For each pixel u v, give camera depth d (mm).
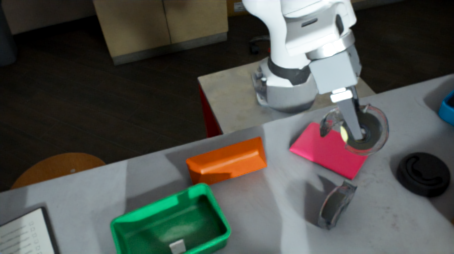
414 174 761
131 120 2136
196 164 765
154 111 2173
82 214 776
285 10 517
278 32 929
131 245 716
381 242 685
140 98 2261
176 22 2354
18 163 1980
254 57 2451
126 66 2492
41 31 2794
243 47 2536
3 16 2521
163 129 2068
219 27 2458
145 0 2210
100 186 822
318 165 814
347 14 497
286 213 741
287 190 777
